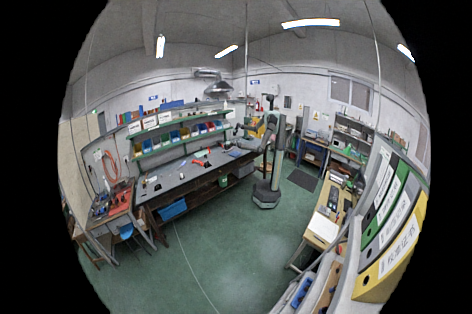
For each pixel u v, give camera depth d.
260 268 1.046
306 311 0.200
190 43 3.045
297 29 1.860
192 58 3.385
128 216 0.676
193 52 3.303
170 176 1.216
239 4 1.447
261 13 1.767
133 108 2.380
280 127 1.484
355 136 1.780
